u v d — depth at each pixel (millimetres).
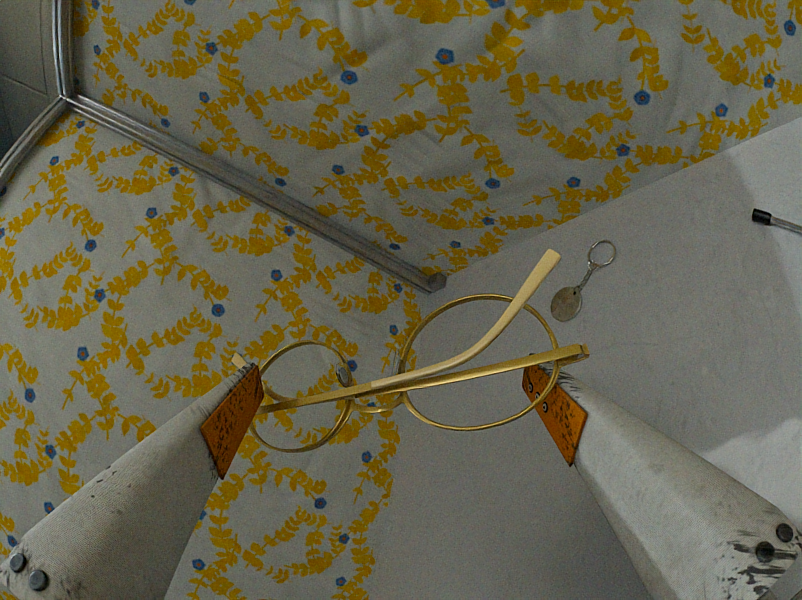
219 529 249
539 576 190
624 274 253
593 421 73
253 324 338
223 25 182
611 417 70
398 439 408
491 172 300
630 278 246
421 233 406
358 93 246
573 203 308
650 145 218
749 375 134
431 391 405
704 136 184
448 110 248
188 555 218
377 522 355
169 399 263
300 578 276
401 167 317
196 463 66
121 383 235
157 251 287
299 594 267
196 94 248
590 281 282
